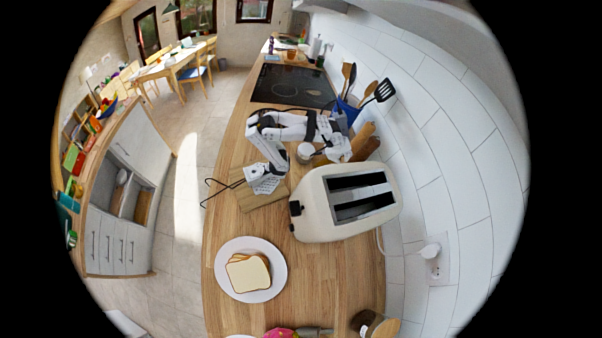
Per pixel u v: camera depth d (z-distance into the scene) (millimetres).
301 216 290
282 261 323
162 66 1228
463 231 126
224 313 215
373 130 453
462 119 154
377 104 494
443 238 174
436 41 135
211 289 251
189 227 1034
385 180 312
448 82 170
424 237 235
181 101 1744
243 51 2427
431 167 261
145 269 549
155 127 917
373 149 426
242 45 2298
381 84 414
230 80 2363
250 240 341
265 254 332
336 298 285
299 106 699
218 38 2042
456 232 146
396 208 268
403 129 368
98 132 352
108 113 411
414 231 282
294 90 770
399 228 344
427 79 239
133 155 667
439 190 227
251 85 751
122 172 615
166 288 622
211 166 1403
